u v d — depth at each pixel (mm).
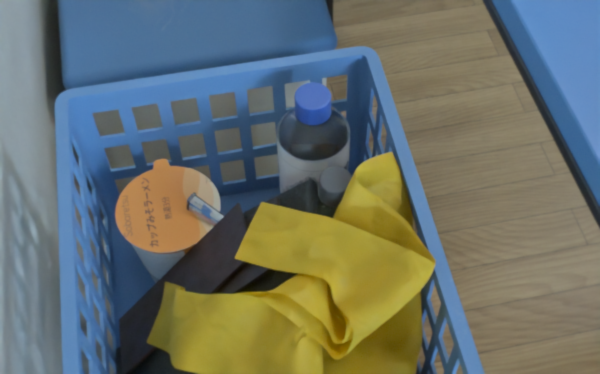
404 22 1757
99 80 1028
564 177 1525
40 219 901
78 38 1059
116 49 1047
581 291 1393
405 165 718
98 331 740
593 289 1395
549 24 676
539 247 1443
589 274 1411
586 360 1324
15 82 901
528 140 1575
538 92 703
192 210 789
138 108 1093
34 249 847
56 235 971
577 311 1373
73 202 731
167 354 752
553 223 1470
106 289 817
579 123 618
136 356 754
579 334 1350
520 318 1367
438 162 1549
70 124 783
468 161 1549
